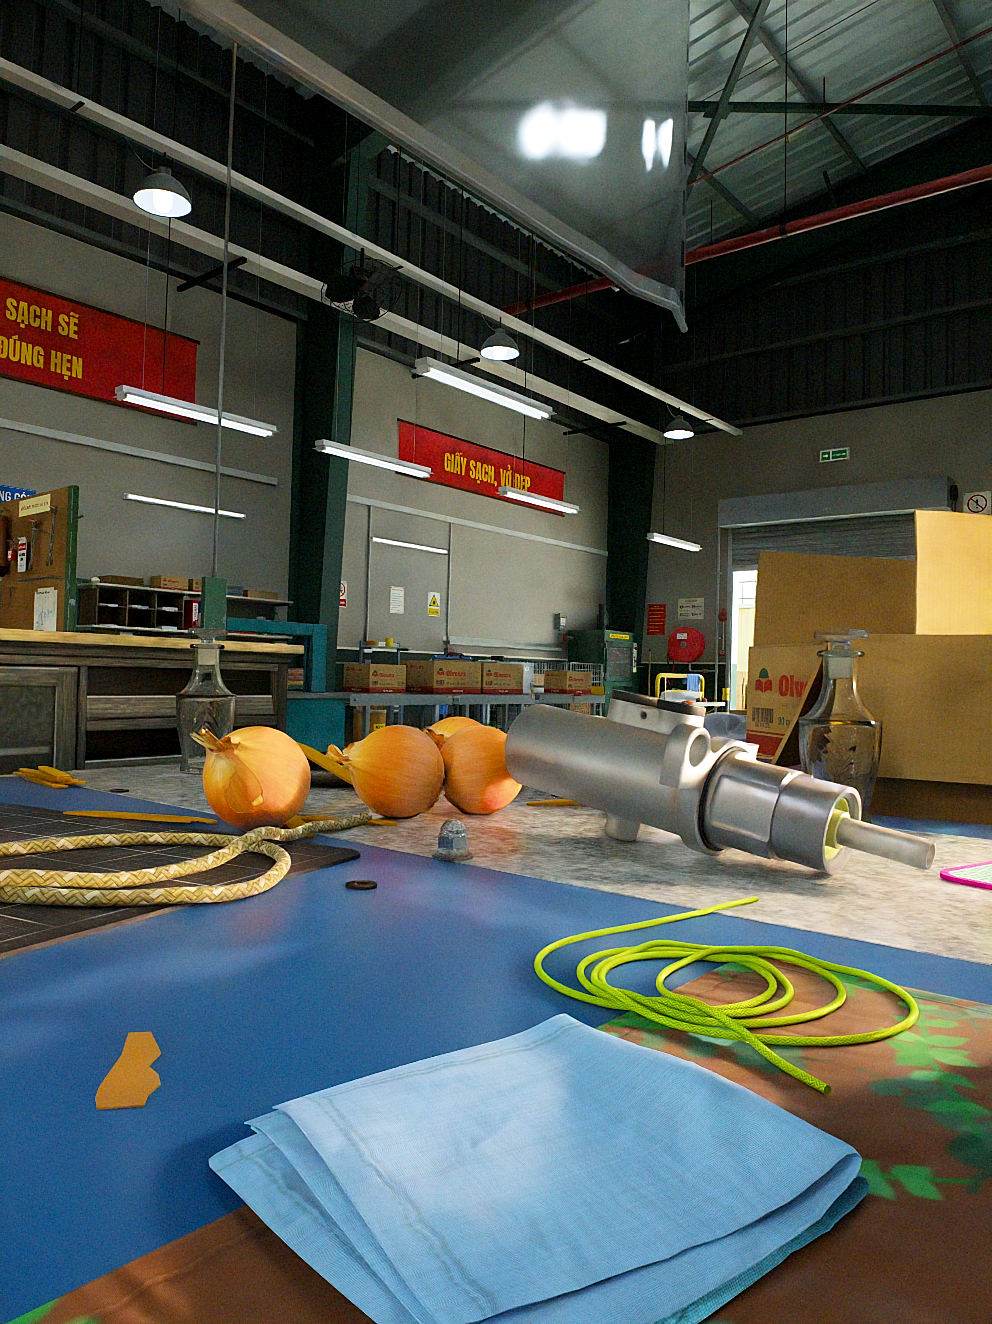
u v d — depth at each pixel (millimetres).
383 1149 218
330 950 407
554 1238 184
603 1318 161
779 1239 190
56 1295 176
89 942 407
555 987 361
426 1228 187
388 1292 171
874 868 615
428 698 6570
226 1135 241
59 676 2245
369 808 836
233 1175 214
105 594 7708
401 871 575
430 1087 252
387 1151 217
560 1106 243
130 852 596
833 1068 291
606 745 681
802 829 575
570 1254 179
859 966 401
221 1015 326
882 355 11608
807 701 936
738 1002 350
